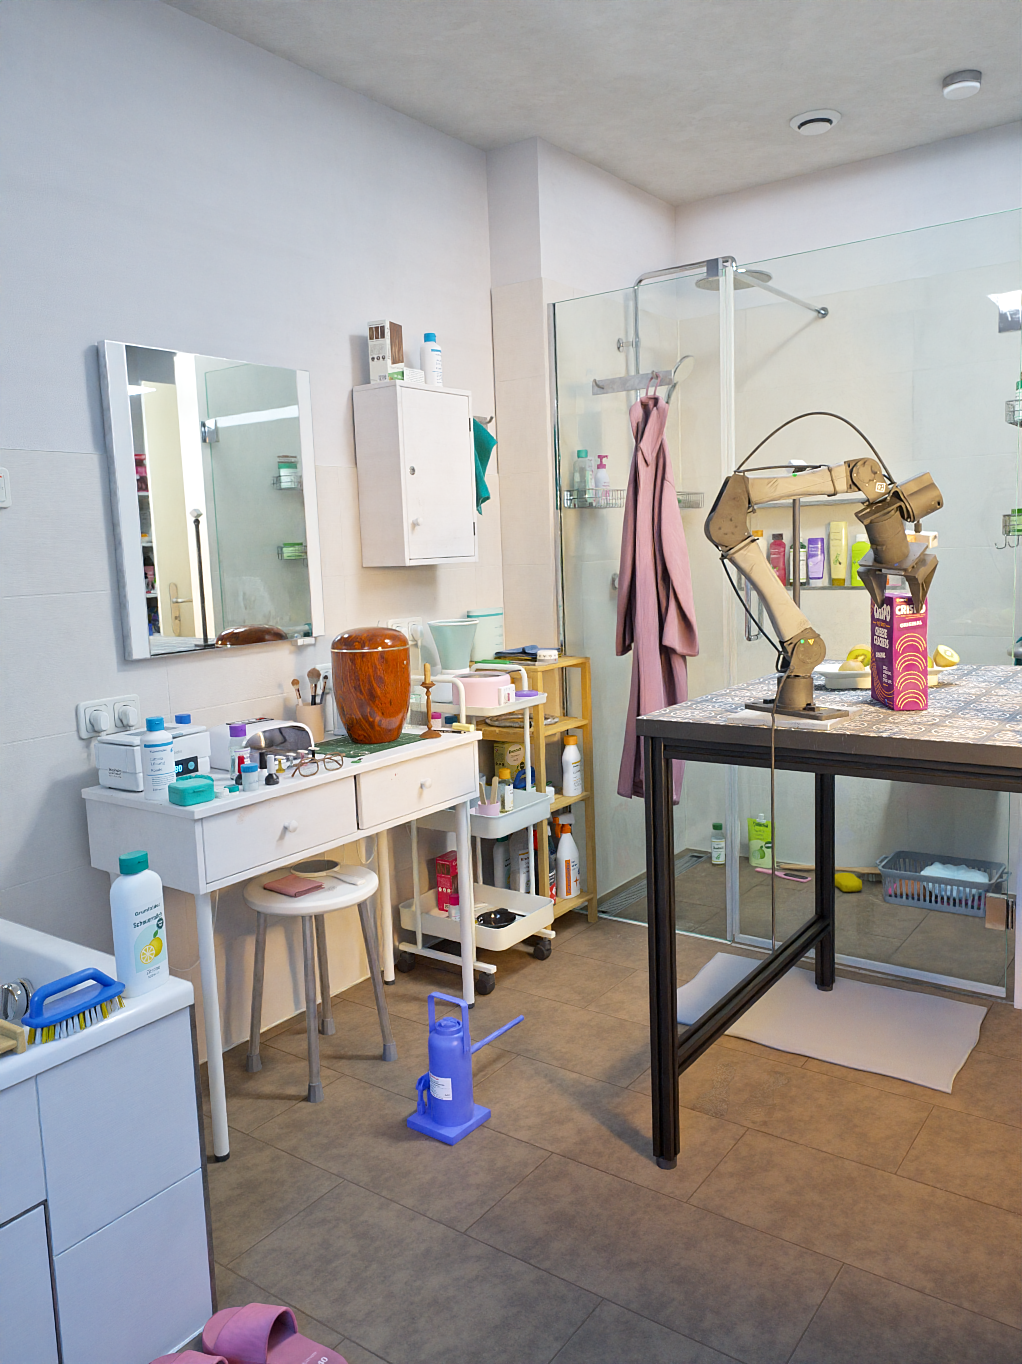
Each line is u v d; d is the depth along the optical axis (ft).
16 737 7.117
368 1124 7.489
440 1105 7.290
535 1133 7.293
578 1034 8.727
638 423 9.989
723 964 9.961
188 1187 5.459
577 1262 5.980
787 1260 5.935
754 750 6.084
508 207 10.933
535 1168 6.890
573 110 10.041
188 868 6.772
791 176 12.136
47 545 7.235
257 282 8.650
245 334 8.573
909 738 5.535
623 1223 6.303
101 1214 5.050
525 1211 6.450
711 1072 8.030
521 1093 7.828
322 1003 8.854
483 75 9.224
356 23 8.238
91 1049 4.966
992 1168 6.715
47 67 7.129
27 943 6.061
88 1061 4.954
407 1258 6.068
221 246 8.344
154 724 6.911
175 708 8.142
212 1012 6.968
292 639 8.956
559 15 8.233
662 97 9.828
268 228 8.719
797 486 5.970
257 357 8.683
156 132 7.827
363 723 8.476
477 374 11.067
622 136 10.732
